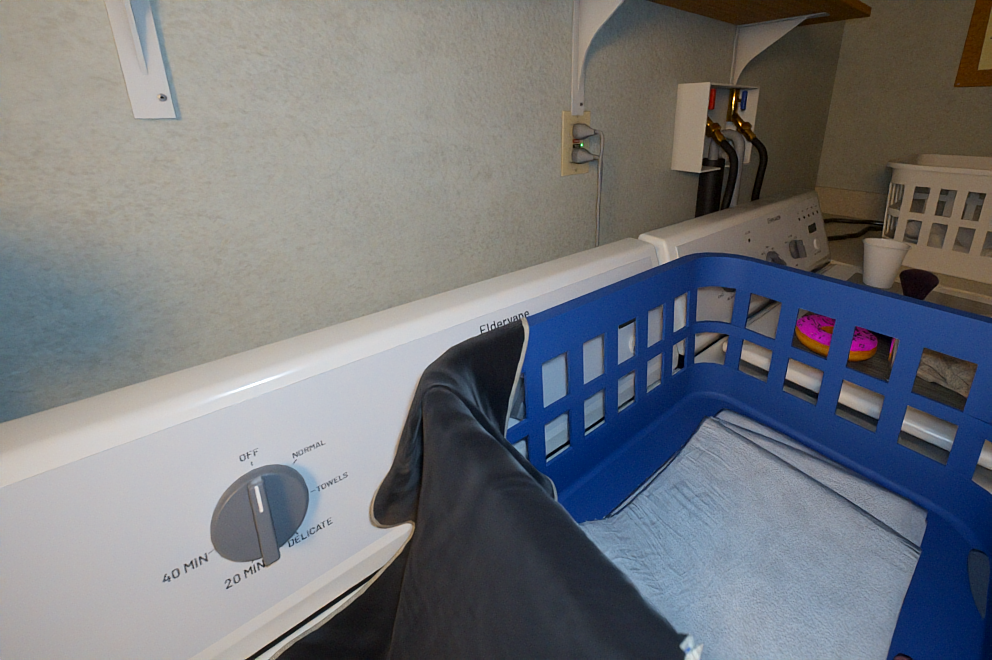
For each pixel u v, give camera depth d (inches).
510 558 7.47
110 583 10.17
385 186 21.55
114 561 10.25
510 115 25.61
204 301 17.61
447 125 23.06
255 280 18.66
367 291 22.10
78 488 10.06
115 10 14.13
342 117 19.56
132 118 15.10
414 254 23.40
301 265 19.75
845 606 11.96
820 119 60.23
